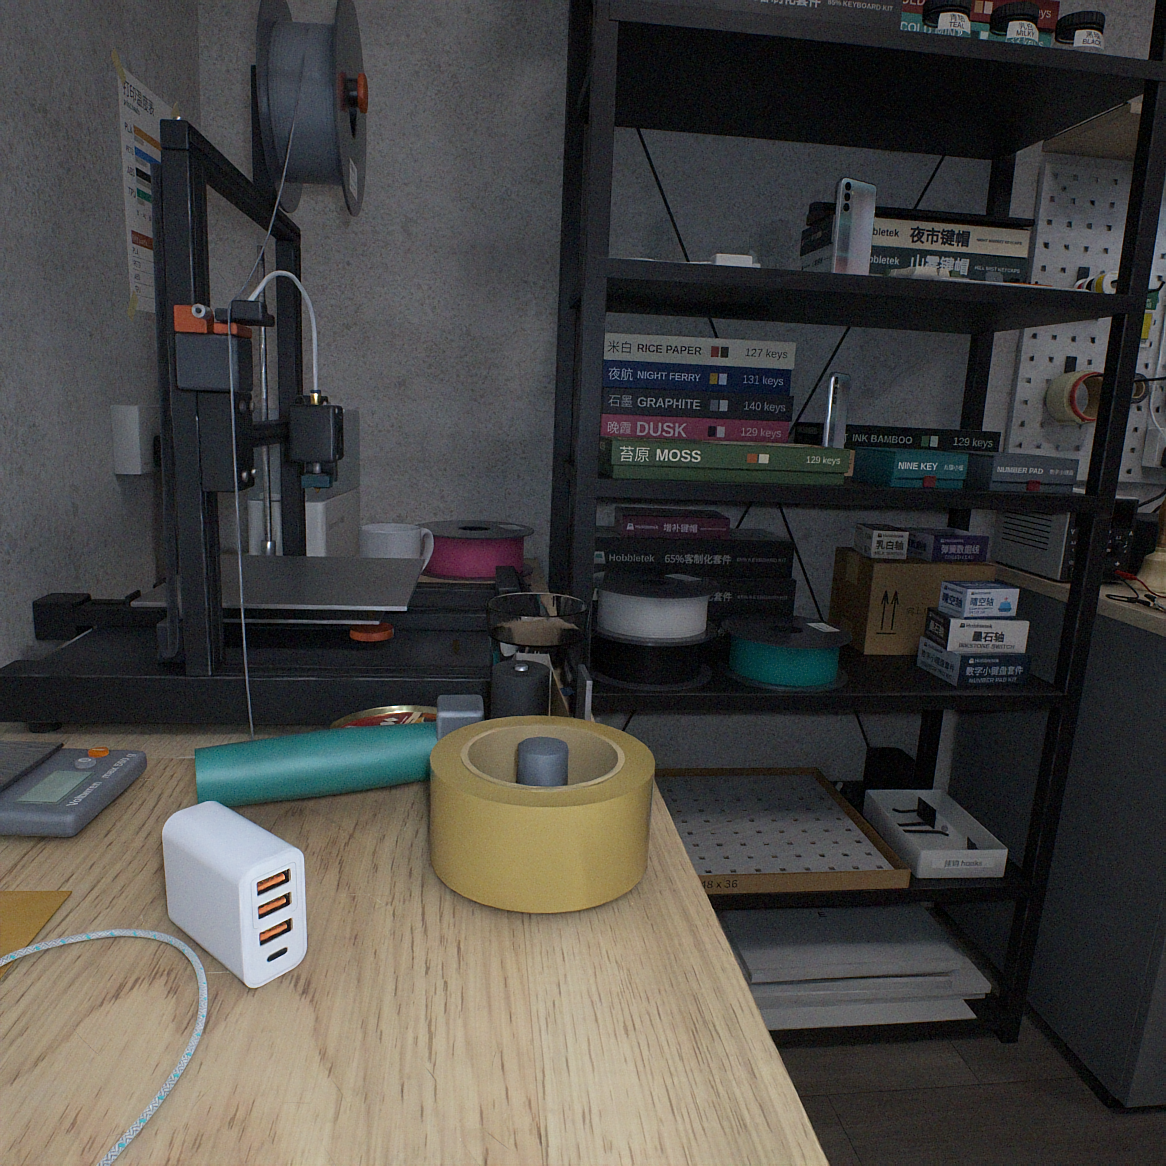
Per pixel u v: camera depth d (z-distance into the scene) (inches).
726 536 55.22
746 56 43.05
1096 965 50.85
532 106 54.78
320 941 13.11
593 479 44.11
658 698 47.04
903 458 46.88
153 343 46.40
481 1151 9.49
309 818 16.97
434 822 14.74
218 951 12.16
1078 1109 49.46
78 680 25.73
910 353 60.82
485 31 53.55
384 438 58.21
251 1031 11.15
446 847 14.36
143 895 14.07
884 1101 49.79
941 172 58.38
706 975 12.71
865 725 66.65
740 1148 9.66
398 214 55.31
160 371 24.17
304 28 30.18
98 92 38.71
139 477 44.96
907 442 54.96
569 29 52.55
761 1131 9.91
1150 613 47.02
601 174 41.10
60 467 36.34
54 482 35.85
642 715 64.47
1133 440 63.17
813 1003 54.48
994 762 61.85
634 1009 11.92
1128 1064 48.04
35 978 11.91
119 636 30.79
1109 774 50.32
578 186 54.39
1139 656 48.20
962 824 58.04
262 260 35.47
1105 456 46.96
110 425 41.23
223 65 52.37
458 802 13.95
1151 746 47.14
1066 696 49.77
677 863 15.88
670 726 64.90
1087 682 52.41
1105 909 50.28
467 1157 9.40
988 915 62.03
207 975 12.20
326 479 32.14
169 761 19.28
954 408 62.03
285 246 36.06
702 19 40.02
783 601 55.93
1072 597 49.36
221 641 27.10
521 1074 10.65
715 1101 10.34
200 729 27.22
